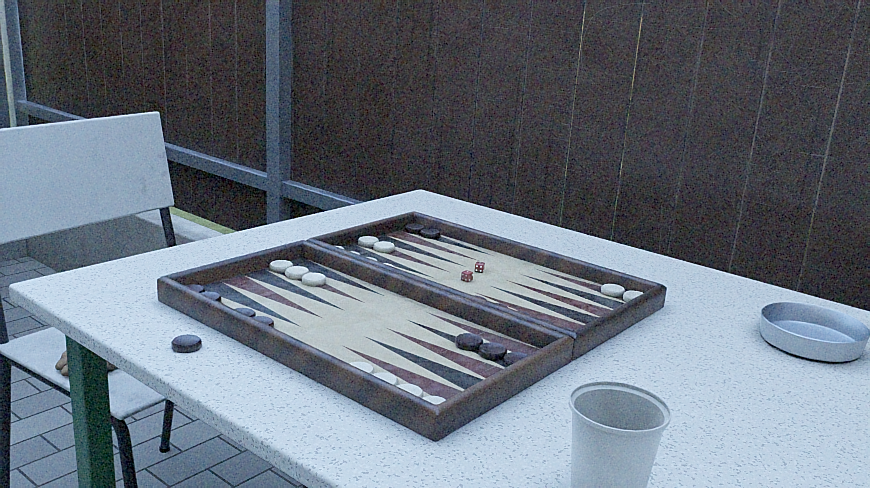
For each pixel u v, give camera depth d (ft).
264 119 7.065
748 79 4.362
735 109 4.439
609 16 4.800
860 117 4.051
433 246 3.845
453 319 3.038
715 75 4.471
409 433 2.316
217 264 3.247
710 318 3.276
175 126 7.952
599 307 3.241
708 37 4.453
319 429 2.307
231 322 2.808
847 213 4.181
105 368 3.313
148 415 6.889
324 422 2.344
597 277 3.497
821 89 4.140
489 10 5.332
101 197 5.230
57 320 2.942
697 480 2.181
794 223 4.362
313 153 6.733
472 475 2.139
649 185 4.857
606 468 1.902
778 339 2.995
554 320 3.088
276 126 6.764
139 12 7.948
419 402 2.296
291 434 2.274
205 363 2.644
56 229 4.994
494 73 5.409
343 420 2.361
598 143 5.019
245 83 7.118
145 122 5.467
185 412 6.971
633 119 4.836
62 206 5.019
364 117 6.268
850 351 2.912
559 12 5.006
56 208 4.988
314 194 6.681
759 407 2.590
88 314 2.949
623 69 4.812
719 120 4.507
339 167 6.565
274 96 6.701
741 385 2.728
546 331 2.821
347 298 3.170
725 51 4.409
